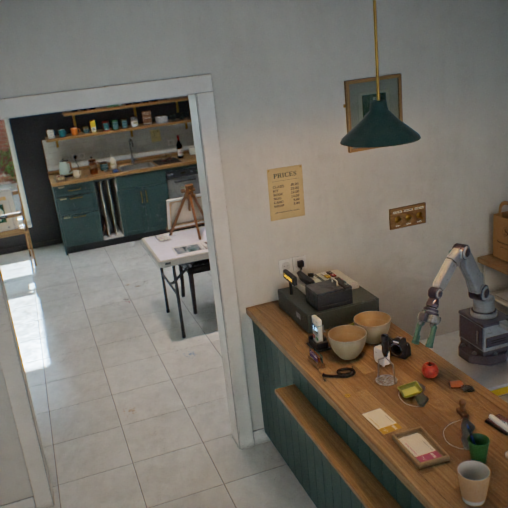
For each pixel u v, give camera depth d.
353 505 2.877
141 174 8.165
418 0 3.648
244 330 3.827
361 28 3.576
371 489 2.520
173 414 4.475
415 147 3.894
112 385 4.934
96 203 8.069
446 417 2.581
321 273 3.758
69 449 4.203
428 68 3.783
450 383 2.798
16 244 8.456
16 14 2.983
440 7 3.706
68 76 3.129
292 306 3.543
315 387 2.947
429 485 2.221
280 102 3.530
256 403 3.991
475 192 4.133
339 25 3.528
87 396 4.814
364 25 3.577
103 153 8.520
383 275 4.061
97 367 5.231
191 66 3.316
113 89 3.198
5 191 7.865
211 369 5.022
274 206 3.678
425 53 3.751
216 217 3.560
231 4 3.302
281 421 3.666
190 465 3.928
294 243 3.787
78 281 7.184
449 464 2.313
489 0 3.802
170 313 6.113
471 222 4.185
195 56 3.309
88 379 5.058
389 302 4.131
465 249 2.863
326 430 2.910
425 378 2.870
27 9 2.993
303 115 3.595
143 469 3.935
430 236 4.104
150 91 3.262
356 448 2.716
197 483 3.764
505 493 2.150
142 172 8.170
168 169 8.278
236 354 3.831
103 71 3.177
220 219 3.571
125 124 8.256
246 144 3.527
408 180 3.939
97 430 4.378
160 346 5.480
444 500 2.146
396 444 2.450
